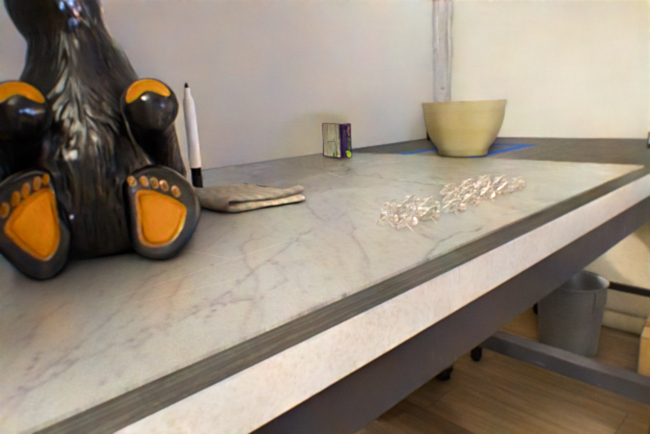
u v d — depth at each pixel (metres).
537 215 0.455
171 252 0.364
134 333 0.246
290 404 0.233
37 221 0.329
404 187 0.626
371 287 0.298
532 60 1.273
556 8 1.206
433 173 0.733
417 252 0.354
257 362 0.217
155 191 0.360
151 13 0.851
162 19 0.866
